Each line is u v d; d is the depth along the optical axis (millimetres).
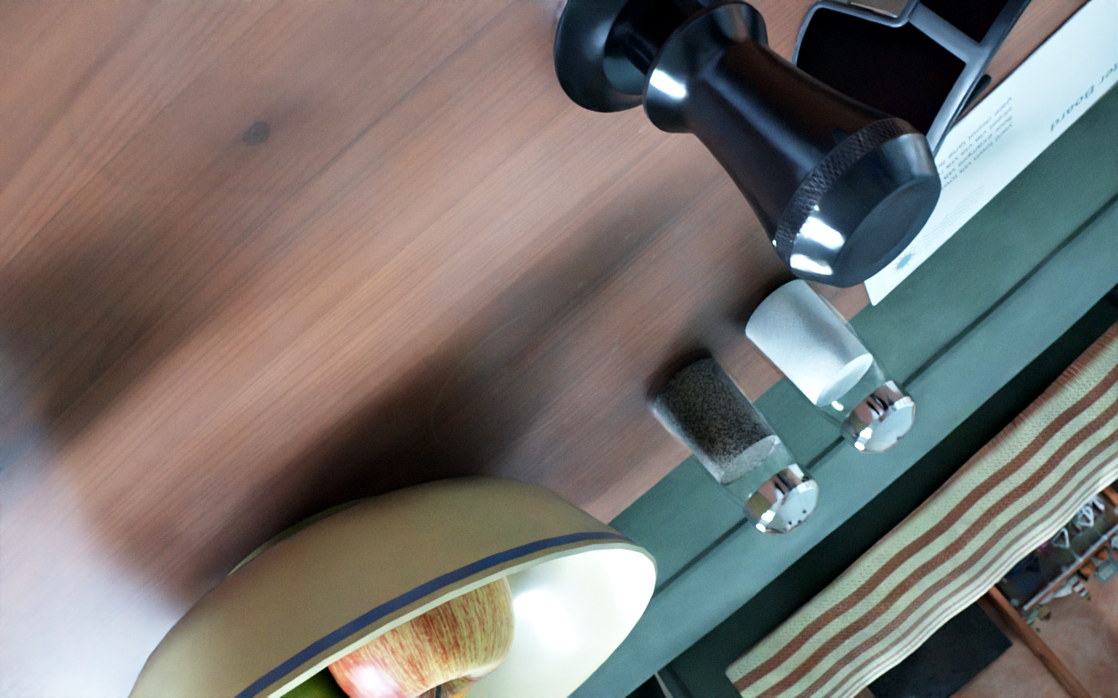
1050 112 479
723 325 437
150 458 276
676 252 366
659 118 240
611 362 400
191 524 312
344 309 280
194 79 197
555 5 241
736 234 382
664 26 236
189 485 296
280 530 347
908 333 590
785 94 212
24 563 276
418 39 224
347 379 305
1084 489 710
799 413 598
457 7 224
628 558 379
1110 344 696
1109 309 738
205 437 284
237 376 273
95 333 230
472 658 324
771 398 605
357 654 321
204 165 215
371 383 314
